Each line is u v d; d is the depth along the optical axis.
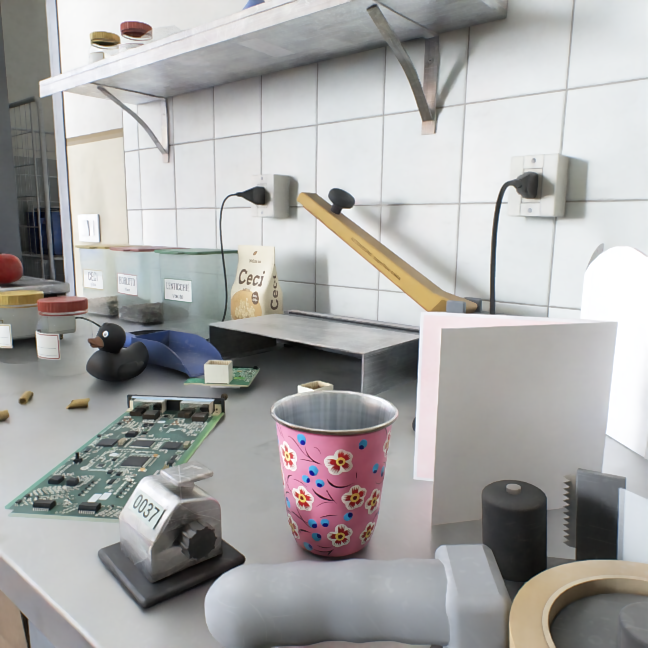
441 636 0.256
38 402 0.680
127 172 1.490
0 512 0.421
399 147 0.951
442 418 0.395
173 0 1.280
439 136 0.901
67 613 0.313
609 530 0.330
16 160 3.289
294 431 0.346
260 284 1.049
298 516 0.364
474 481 0.410
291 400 0.401
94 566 0.356
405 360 0.769
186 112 1.301
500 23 0.817
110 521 0.409
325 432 0.334
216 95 1.228
